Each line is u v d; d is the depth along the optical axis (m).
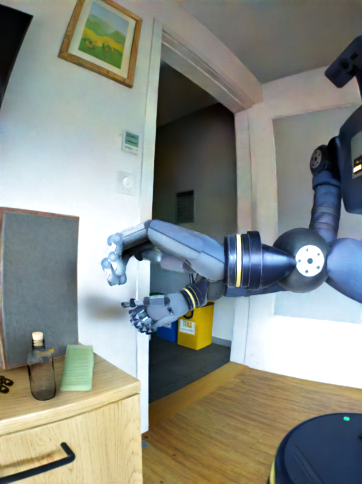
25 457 0.239
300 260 0.230
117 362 0.911
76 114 0.774
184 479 0.689
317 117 1.428
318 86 1.614
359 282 0.217
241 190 1.844
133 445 0.378
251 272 0.244
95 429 0.325
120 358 0.922
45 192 0.716
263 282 0.248
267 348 1.617
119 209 0.923
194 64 1.322
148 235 0.292
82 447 0.305
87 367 0.392
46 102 0.689
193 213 2.509
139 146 0.983
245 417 1.091
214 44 1.426
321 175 0.645
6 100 0.592
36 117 0.672
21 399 0.286
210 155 2.401
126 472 0.362
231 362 1.805
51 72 0.685
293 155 1.557
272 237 1.642
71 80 0.744
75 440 0.298
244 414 1.120
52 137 0.719
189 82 2.021
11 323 0.367
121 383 0.381
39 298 0.414
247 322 1.769
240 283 0.263
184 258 0.295
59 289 0.448
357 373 1.198
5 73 0.526
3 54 0.508
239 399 1.276
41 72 0.659
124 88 0.914
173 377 1.578
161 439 0.934
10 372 0.356
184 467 0.755
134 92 0.952
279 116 1.598
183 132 2.663
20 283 0.385
